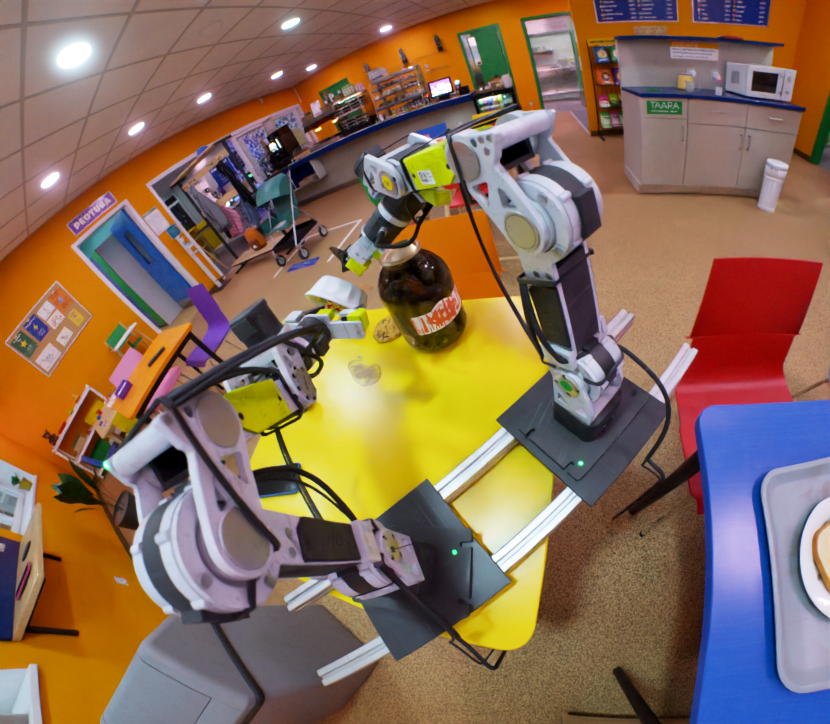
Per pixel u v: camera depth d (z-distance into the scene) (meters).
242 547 0.124
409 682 0.750
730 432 0.362
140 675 0.254
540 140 0.214
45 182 1.107
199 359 1.795
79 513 1.340
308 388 0.309
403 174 0.306
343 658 0.315
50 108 0.617
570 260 0.253
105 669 0.390
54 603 0.465
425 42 4.074
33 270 1.557
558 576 0.872
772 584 0.202
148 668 0.270
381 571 0.255
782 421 0.325
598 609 0.754
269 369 0.270
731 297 0.521
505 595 0.351
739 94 1.208
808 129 1.557
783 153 1.213
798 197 1.491
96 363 2.456
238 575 0.111
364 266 0.420
